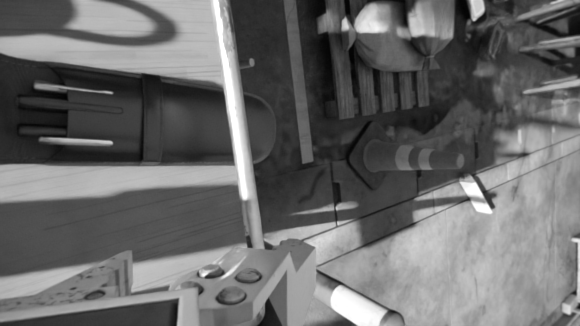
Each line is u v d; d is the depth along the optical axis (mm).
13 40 193
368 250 1718
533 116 2652
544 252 2945
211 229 266
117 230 229
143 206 238
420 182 1917
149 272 243
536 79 2638
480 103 2212
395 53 1435
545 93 2745
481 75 2196
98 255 224
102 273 110
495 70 2289
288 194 1426
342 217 1605
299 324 110
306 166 1469
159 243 245
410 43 1484
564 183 3092
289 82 1392
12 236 199
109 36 219
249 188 209
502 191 2455
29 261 204
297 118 1425
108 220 226
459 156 1294
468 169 2185
